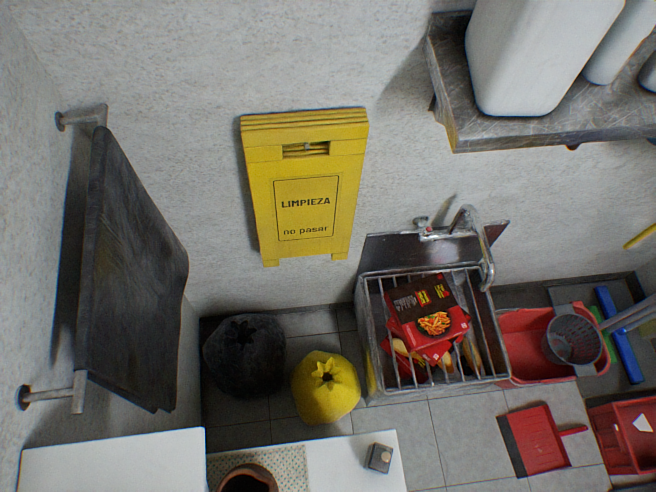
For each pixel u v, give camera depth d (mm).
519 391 2106
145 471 646
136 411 1150
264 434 1988
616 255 2069
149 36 810
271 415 2021
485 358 1898
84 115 952
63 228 852
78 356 688
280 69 911
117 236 856
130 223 942
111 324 793
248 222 1413
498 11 696
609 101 818
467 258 1850
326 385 1718
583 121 797
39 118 802
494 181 1382
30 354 703
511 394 2099
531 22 626
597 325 1921
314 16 816
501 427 2036
